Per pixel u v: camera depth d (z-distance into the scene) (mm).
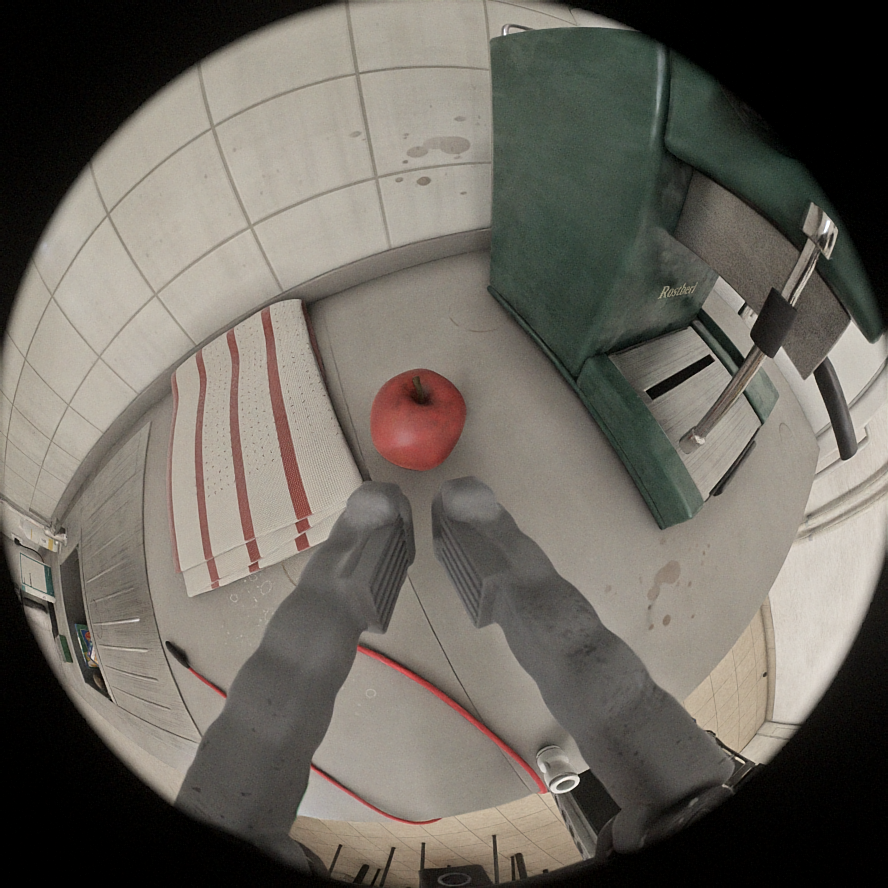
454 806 88
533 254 193
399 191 247
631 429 180
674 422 175
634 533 187
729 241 69
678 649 137
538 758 107
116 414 245
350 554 69
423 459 179
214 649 154
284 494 194
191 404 246
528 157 126
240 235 203
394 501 84
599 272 143
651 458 168
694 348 208
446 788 101
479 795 95
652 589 165
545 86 61
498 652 160
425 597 181
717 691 530
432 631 170
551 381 250
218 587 175
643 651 144
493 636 166
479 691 147
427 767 115
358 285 336
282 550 187
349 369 270
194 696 121
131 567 179
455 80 118
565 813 181
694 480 155
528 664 54
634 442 182
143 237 115
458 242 336
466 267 338
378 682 153
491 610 70
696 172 56
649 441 167
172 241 150
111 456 258
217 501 195
